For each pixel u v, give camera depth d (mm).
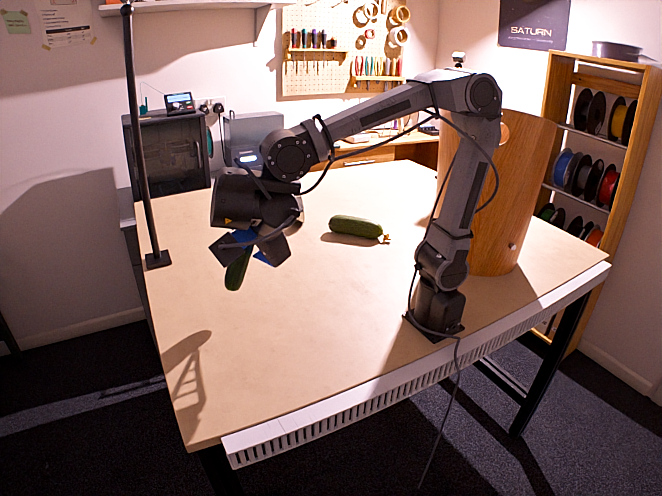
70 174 1455
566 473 1162
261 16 1536
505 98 1872
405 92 467
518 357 1757
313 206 1168
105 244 1674
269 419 501
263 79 1752
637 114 1104
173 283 782
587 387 1542
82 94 1346
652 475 1109
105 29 1280
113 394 1457
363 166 1557
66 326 1702
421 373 589
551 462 1216
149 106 1531
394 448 1332
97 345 1713
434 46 2166
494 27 1784
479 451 1300
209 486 1146
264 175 470
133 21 1326
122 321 1865
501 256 812
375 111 462
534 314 723
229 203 450
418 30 2059
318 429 517
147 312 1437
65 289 1637
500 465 1234
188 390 534
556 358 1114
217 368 579
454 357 615
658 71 1064
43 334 1636
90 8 1207
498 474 1200
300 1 1639
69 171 1447
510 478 1178
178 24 1433
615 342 1585
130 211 1365
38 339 1624
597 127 1381
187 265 848
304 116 1951
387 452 1316
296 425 497
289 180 458
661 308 1352
